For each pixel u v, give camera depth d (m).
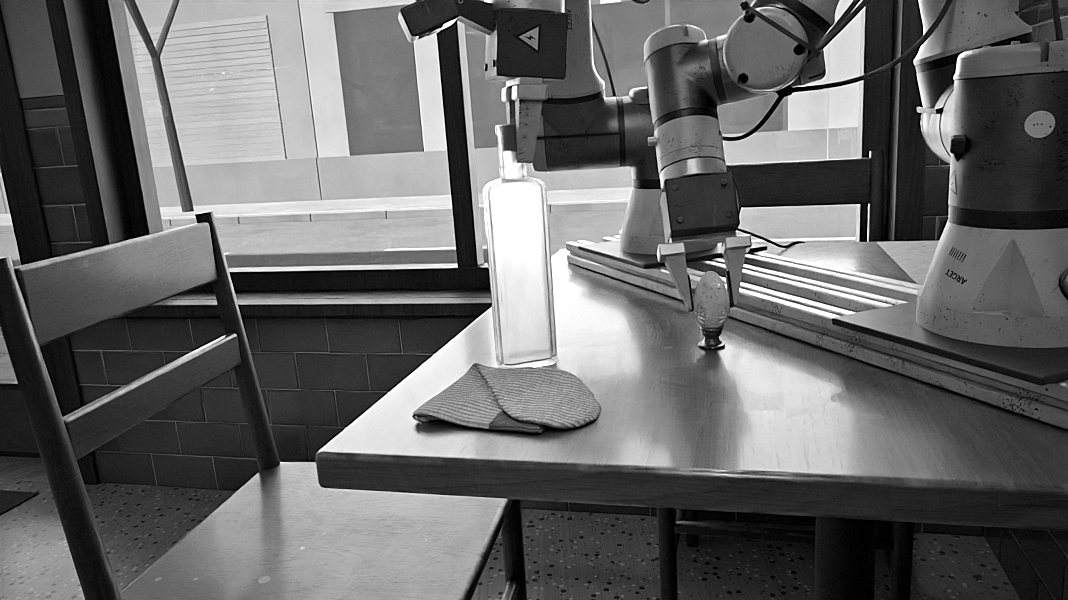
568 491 0.496
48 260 0.847
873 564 0.859
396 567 0.916
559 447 0.519
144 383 0.963
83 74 2.004
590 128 0.968
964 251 0.570
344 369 2.001
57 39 1.976
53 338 0.847
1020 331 0.542
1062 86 0.519
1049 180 0.533
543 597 1.605
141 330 2.125
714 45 0.723
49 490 2.263
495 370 0.644
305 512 1.063
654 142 0.745
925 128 0.708
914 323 0.617
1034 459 0.458
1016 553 1.512
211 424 2.142
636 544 1.777
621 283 0.999
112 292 0.936
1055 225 0.540
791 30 0.583
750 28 0.591
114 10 2.035
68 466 0.832
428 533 0.987
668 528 1.298
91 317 0.902
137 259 0.980
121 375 2.176
